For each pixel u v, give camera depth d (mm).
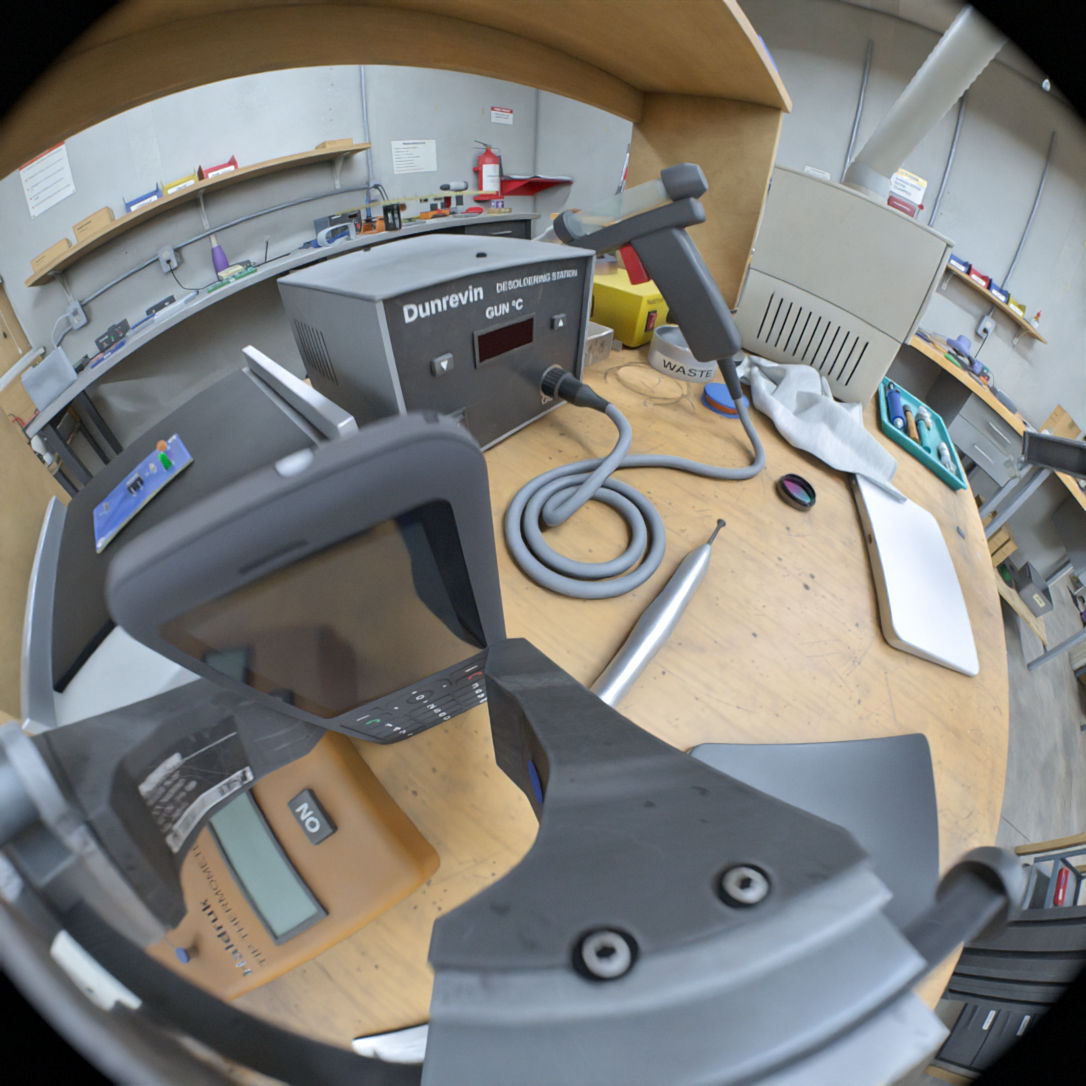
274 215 984
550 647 151
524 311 170
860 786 100
